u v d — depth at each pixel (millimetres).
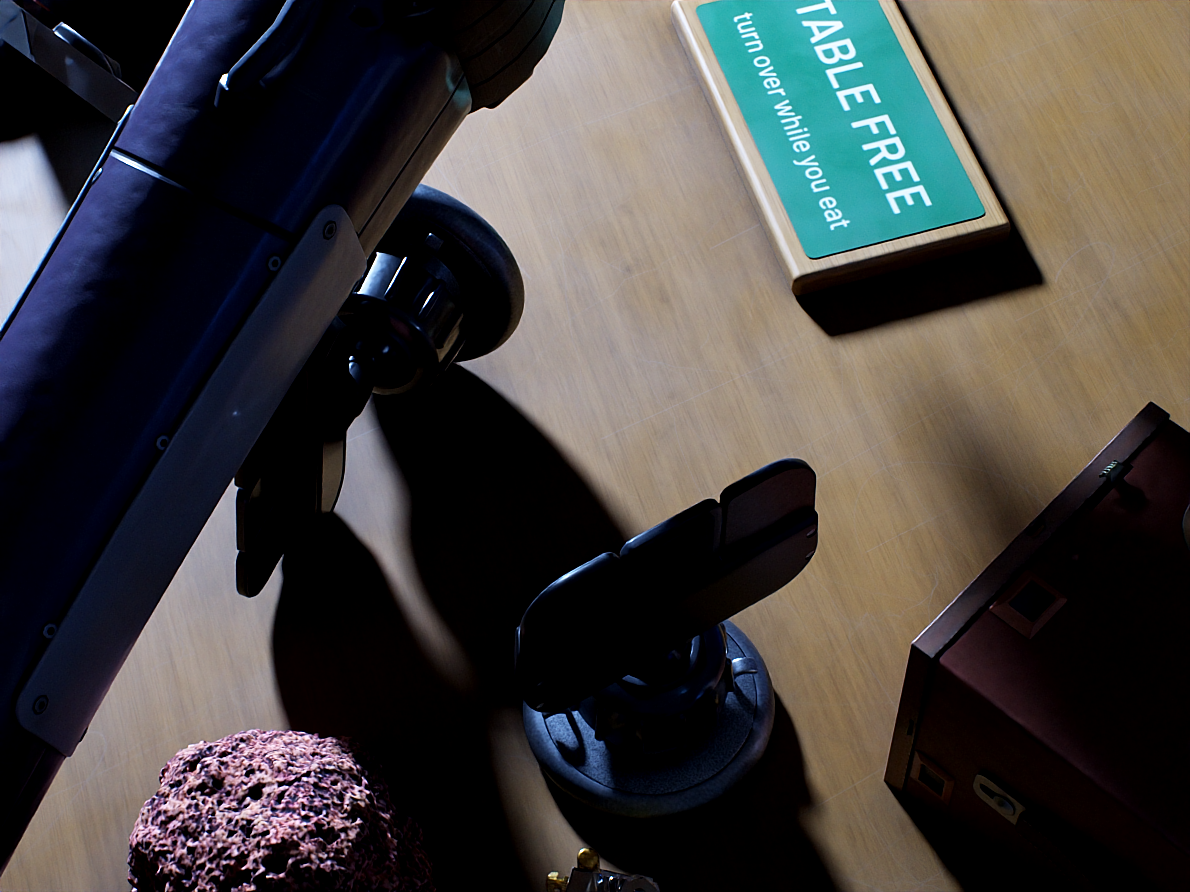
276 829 616
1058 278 803
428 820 696
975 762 652
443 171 832
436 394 780
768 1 859
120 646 518
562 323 795
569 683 634
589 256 811
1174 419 771
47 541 489
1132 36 863
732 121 829
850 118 828
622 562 611
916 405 775
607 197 825
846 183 812
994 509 753
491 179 830
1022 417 772
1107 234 813
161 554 516
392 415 776
